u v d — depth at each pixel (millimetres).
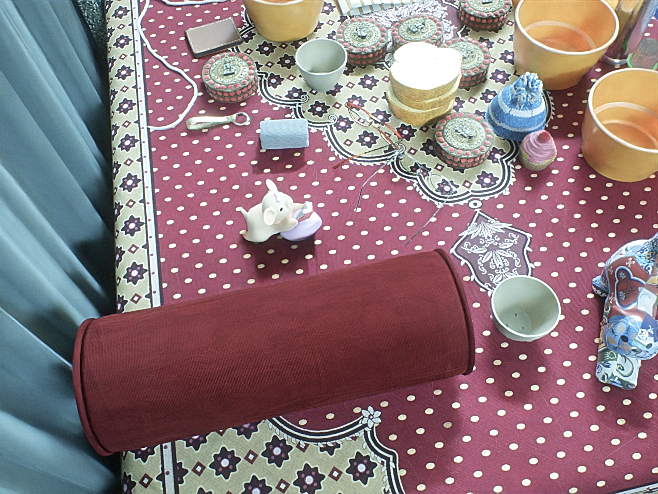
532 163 1060
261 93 1196
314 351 759
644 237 1011
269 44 1266
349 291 789
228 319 775
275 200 954
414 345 773
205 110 1176
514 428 858
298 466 838
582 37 1198
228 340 759
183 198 1071
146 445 795
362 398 884
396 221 1037
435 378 811
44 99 1004
